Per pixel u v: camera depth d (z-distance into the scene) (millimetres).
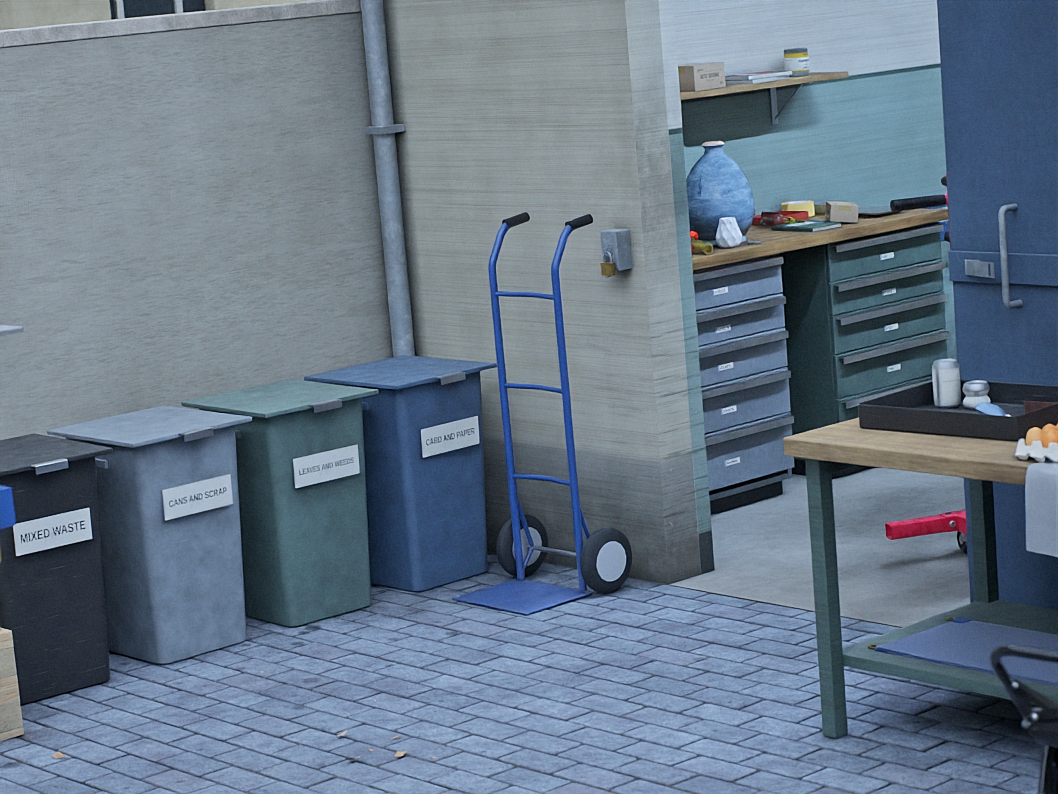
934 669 6002
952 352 10291
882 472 9183
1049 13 6336
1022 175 6487
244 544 7789
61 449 7188
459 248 8311
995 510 6746
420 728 6565
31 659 7086
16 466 6984
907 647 6187
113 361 7916
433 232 8398
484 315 8274
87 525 7127
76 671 7183
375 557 8106
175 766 6417
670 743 6268
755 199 9470
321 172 8392
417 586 7994
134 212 7927
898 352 9238
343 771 6270
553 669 7011
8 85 7603
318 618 7741
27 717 6971
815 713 6412
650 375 7730
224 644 7518
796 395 9186
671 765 6107
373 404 7949
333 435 7704
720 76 9062
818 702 6501
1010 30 6435
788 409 8873
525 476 7907
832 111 9715
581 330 7931
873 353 9108
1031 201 6480
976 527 6531
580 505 8079
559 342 7647
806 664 6850
